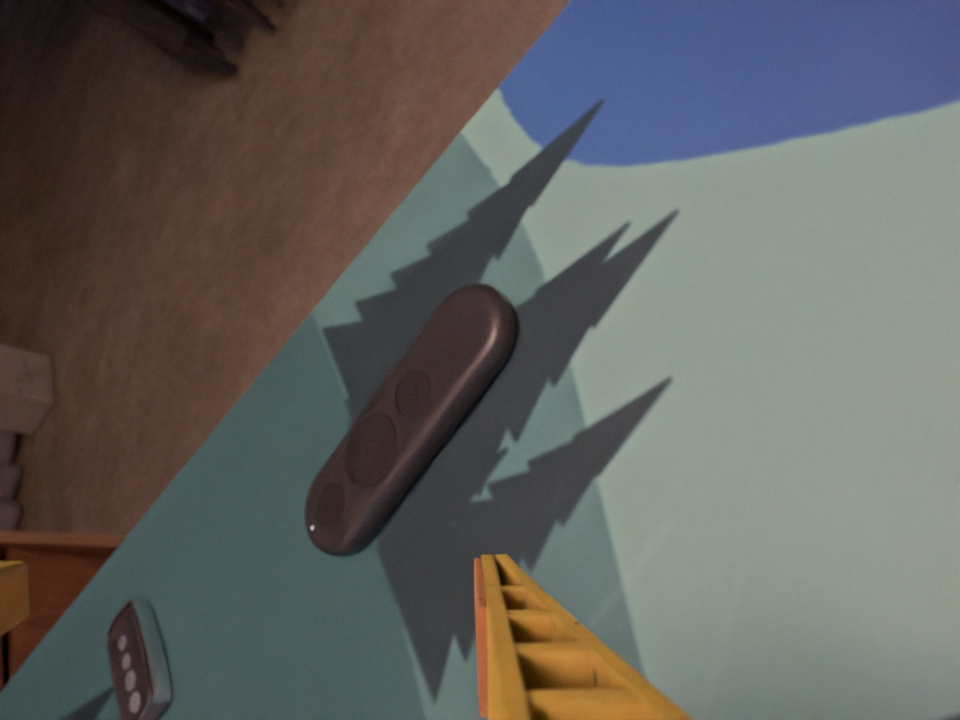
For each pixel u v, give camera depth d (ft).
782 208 0.809
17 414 9.860
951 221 0.696
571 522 0.878
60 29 14.989
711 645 0.739
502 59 5.843
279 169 7.650
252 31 8.958
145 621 1.377
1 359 9.851
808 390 0.742
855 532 0.682
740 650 0.720
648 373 0.864
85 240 10.791
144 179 9.933
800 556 0.707
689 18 0.957
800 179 0.804
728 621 0.734
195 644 1.299
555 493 0.903
